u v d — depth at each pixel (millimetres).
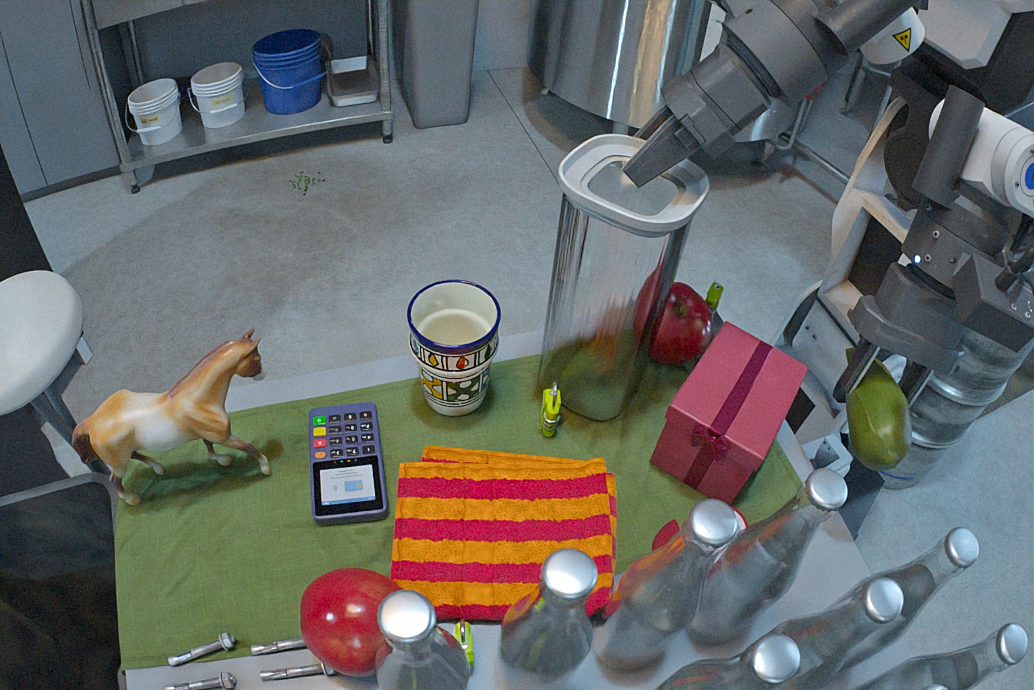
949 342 480
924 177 426
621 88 1951
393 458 604
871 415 496
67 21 1609
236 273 1829
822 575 543
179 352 1613
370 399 647
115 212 2012
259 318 1716
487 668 479
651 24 1754
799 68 421
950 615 1225
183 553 513
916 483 1471
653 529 572
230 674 441
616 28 1816
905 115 652
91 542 776
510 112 2550
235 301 1753
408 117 2480
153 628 460
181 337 1649
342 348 1667
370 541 545
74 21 1540
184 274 1815
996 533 1375
